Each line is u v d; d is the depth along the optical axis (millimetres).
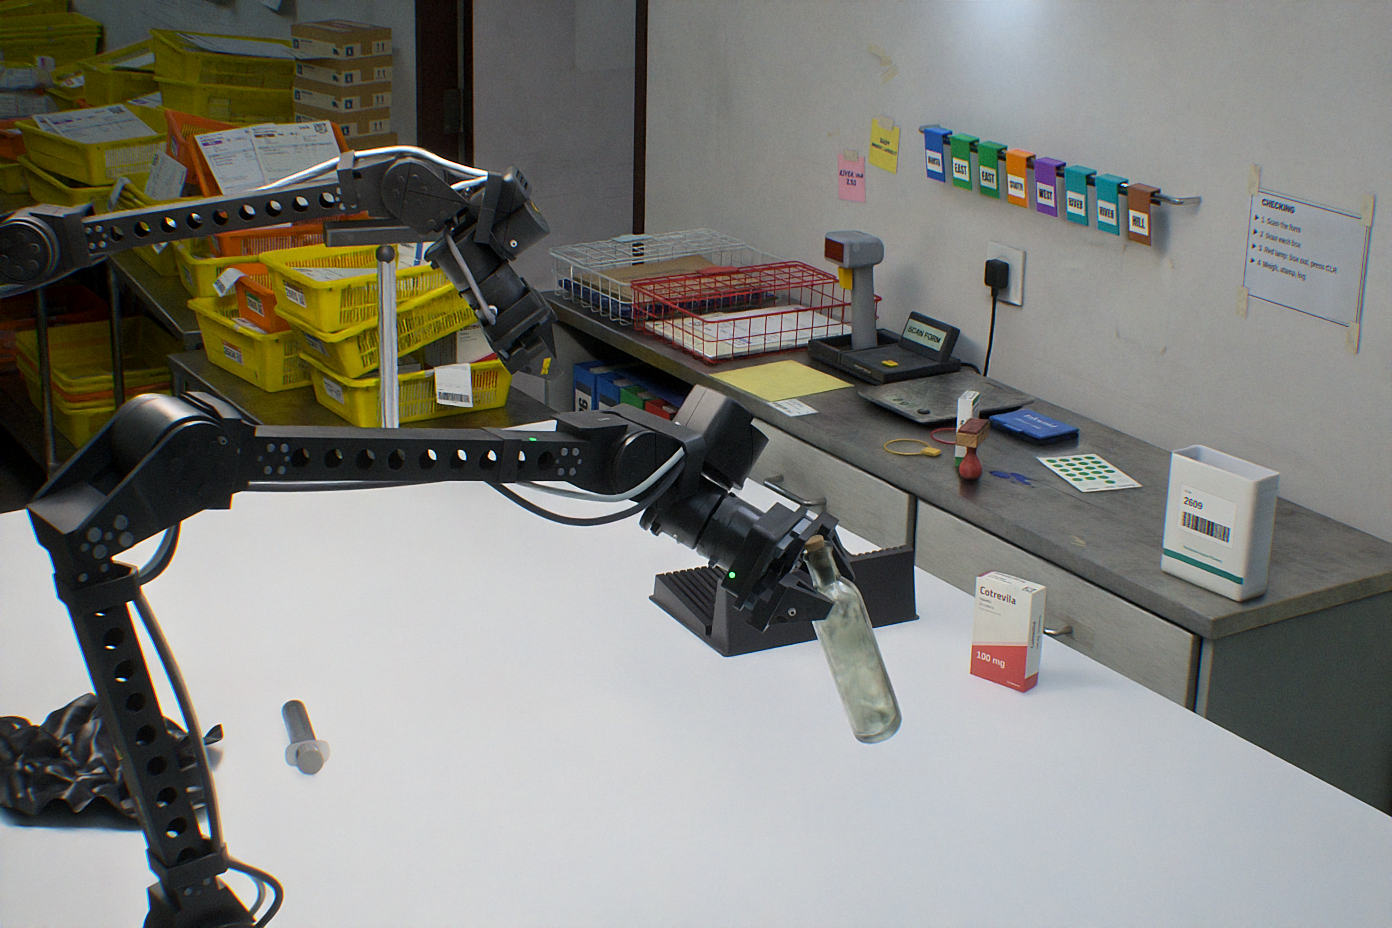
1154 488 2987
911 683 2527
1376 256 2768
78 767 2217
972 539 2929
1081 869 2129
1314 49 2799
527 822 2192
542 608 2706
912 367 3395
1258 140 2907
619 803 2235
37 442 5014
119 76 5784
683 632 2648
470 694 2469
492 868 2104
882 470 3076
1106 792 2282
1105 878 2113
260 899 1700
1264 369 2965
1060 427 3181
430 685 2488
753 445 1841
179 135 4486
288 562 2826
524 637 2622
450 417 3659
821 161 3761
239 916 1660
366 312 3508
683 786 2274
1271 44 2859
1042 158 3221
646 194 4270
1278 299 2919
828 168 3747
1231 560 2609
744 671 2547
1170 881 2110
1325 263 2839
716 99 4008
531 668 2539
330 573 2795
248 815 2188
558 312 3814
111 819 2170
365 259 3700
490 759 2320
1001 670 2522
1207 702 2616
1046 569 2809
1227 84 2938
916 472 3024
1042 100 3259
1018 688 2511
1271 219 2907
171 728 2299
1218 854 2161
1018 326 3389
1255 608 2599
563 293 3831
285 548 2872
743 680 2523
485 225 2185
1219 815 2239
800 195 3830
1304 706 2720
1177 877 2117
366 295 3494
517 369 2211
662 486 1775
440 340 3726
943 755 2355
